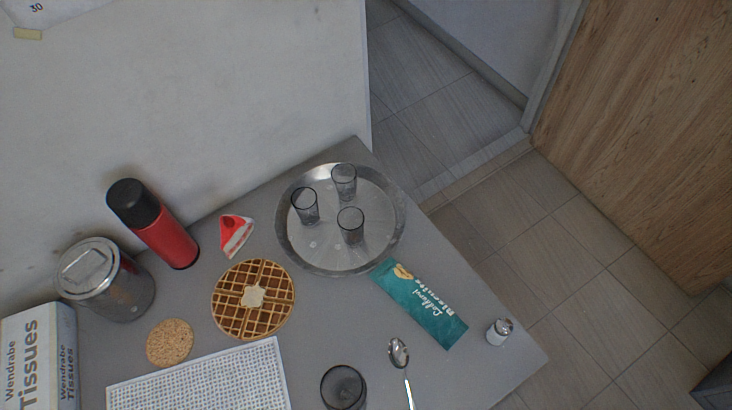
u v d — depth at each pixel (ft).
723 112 3.856
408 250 3.129
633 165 5.046
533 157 6.444
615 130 5.031
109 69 2.130
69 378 2.667
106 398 2.704
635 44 4.290
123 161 2.574
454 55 7.630
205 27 2.261
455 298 2.934
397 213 3.256
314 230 3.246
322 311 2.935
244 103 2.786
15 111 2.010
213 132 2.814
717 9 3.492
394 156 6.577
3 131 2.043
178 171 2.884
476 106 7.003
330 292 2.999
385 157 6.576
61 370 2.620
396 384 2.678
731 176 4.073
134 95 2.309
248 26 2.401
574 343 5.076
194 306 2.995
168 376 2.757
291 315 2.931
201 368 2.773
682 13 3.752
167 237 2.765
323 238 3.208
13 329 2.726
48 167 2.318
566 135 5.777
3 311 2.873
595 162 5.554
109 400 2.697
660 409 4.665
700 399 4.604
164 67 2.292
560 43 5.236
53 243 2.710
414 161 6.512
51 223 2.592
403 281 2.782
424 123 6.876
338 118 3.439
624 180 5.275
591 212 5.936
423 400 2.623
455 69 7.452
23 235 2.535
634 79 4.492
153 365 2.805
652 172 4.858
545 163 6.379
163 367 2.783
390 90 7.273
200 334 2.894
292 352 2.807
